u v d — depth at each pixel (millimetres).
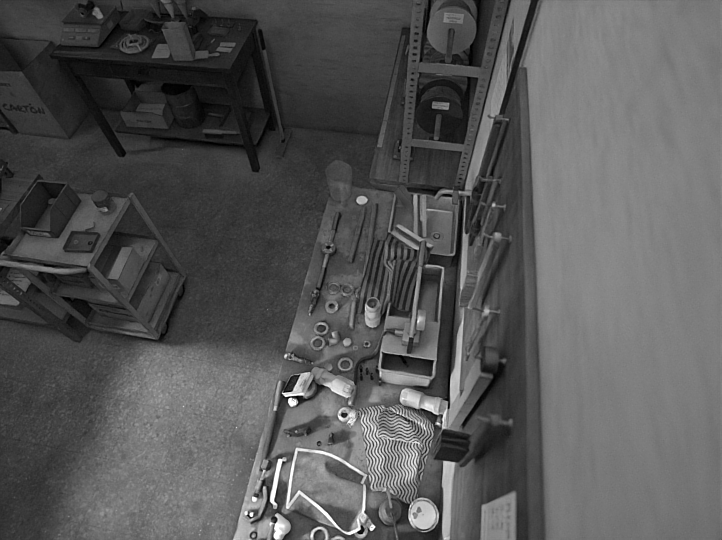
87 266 1920
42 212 2115
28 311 2546
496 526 649
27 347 2664
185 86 3347
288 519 1398
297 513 1406
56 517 2172
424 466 1469
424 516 1322
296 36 2986
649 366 345
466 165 1944
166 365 2585
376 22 2813
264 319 2731
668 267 337
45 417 2437
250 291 2838
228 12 2924
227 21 2925
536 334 640
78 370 2579
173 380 2536
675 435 301
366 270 1859
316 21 2875
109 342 2670
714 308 280
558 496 486
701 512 265
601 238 468
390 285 1688
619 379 389
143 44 2766
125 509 2187
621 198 433
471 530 815
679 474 291
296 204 3216
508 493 614
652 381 338
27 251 2006
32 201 2051
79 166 3479
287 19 2897
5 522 2163
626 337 387
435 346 1540
